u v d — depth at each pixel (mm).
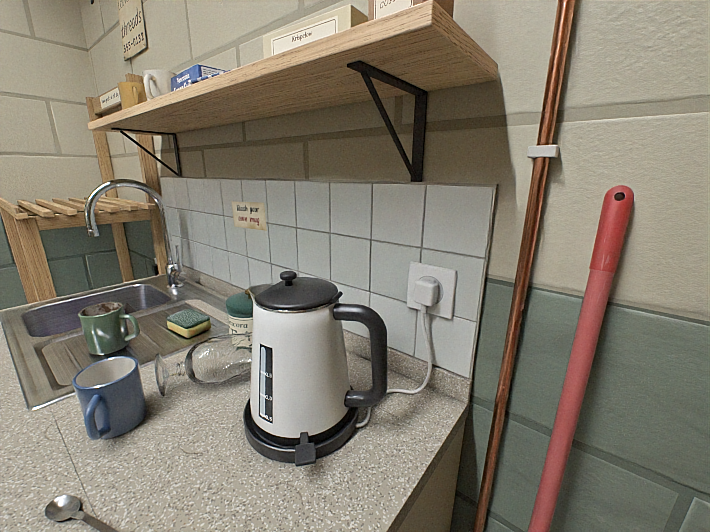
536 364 462
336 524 346
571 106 374
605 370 409
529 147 387
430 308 531
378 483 393
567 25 342
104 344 660
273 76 405
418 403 533
